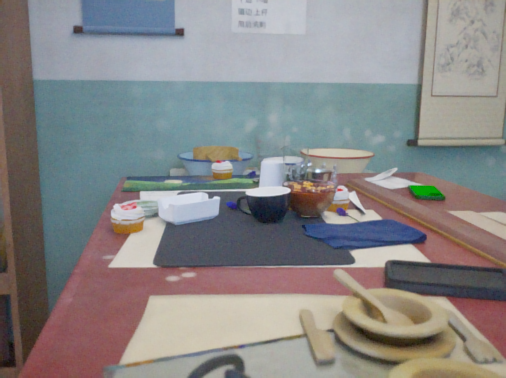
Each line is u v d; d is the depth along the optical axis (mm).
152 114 2002
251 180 1511
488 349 538
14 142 1658
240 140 2074
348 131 2135
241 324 603
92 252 859
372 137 2156
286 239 929
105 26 1898
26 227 1777
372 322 533
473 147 2235
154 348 546
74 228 2041
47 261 2050
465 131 2149
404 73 2125
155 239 934
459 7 2042
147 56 1959
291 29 2019
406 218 1103
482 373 437
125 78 1962
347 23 2050
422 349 522
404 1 2068
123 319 615
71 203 2020
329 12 2031
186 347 549
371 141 2159
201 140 2050
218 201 1065
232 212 1124
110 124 1985
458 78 2099
